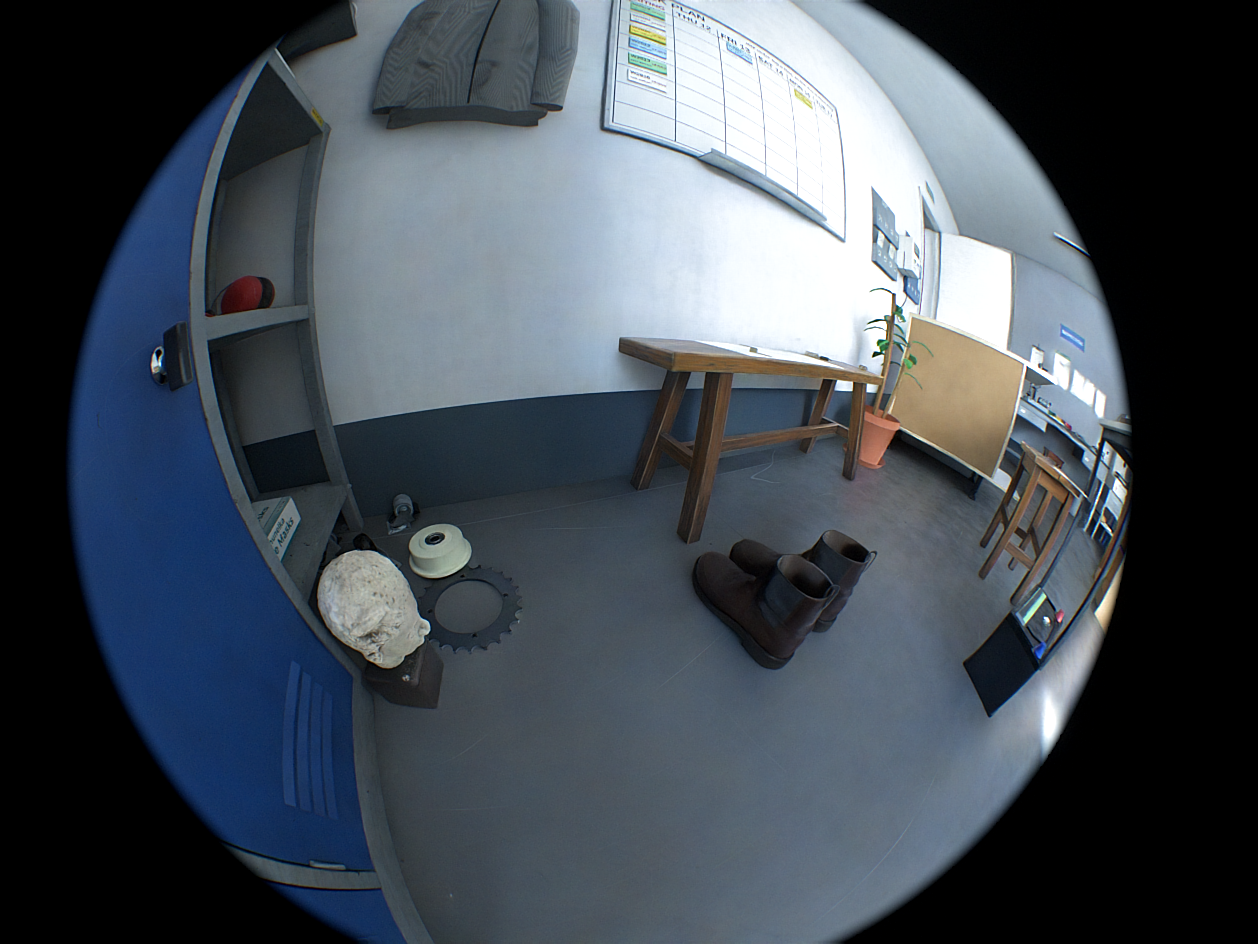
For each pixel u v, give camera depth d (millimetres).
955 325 1554
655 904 116
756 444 889
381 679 307
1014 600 343
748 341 972
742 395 1070
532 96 365
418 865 127
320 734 160
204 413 117
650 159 583
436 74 250
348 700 246
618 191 609
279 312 321
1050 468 246
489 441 794
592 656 476
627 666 461
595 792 276
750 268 843
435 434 727
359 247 457
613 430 926
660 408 815
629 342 665
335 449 586
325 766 135
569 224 616
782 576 406
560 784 283
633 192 621
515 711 377
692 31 308
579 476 953
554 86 354
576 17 216
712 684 425
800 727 330
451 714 354
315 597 476
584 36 304
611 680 437
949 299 1519
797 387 1183
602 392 857
